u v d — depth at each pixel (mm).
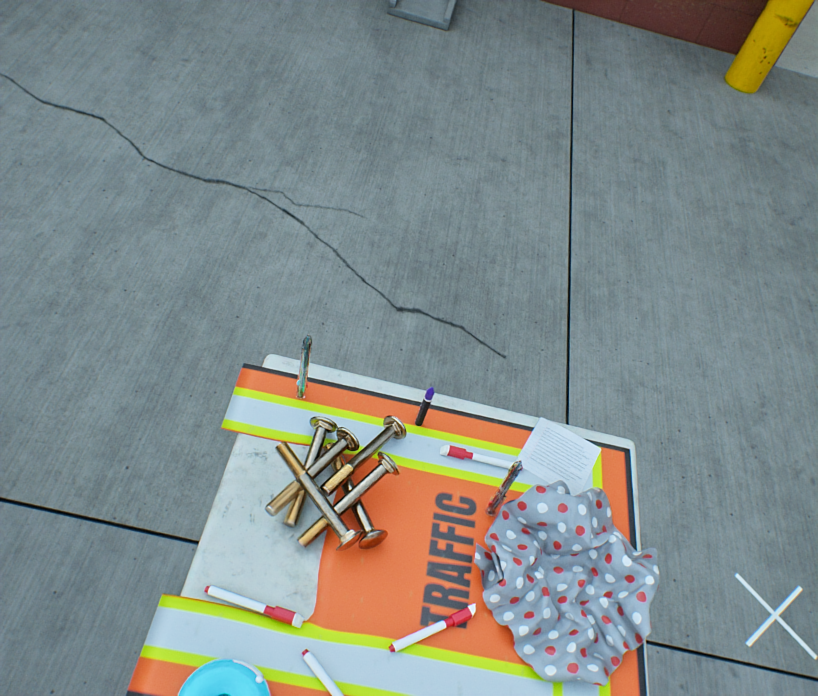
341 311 2220
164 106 2640
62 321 1998
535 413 2133
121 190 2343
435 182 2688
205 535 962
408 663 911
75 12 2881
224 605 909
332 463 1043
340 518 963
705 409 2277
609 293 2512
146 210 2312
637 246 2699
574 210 2754
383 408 1134
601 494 1067
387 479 1061
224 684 820
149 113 2600
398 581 972
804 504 2129
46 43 2725
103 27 2858
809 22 4291
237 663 837
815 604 1935
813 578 1982
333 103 2858
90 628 1548
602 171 2945
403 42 3240
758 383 2393
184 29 2960
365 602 946
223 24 3039
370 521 988
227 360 2029
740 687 1756
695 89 3517
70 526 1668
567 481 1120
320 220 2444
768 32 3383
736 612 1874
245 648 883
